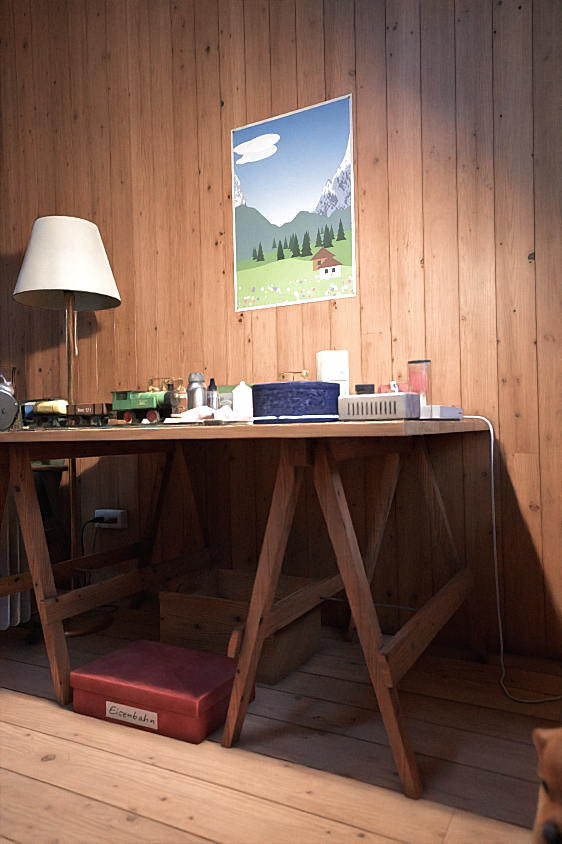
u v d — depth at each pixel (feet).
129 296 8.612
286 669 5.792
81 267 7.084
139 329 8.531
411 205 6.708
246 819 3.710
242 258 7.726
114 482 8.762
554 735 2.710
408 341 6.727
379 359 6.886
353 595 4.049
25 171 9.577
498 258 6.286
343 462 7.096
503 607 6.278
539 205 6.107
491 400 6.321
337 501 4.101
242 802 3.874
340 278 7.099
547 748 2.671
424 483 6.271
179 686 4.822
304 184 7.313
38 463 8.518
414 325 6.695
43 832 3.662
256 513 7.651
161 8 8.311
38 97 9.426
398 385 6.220
